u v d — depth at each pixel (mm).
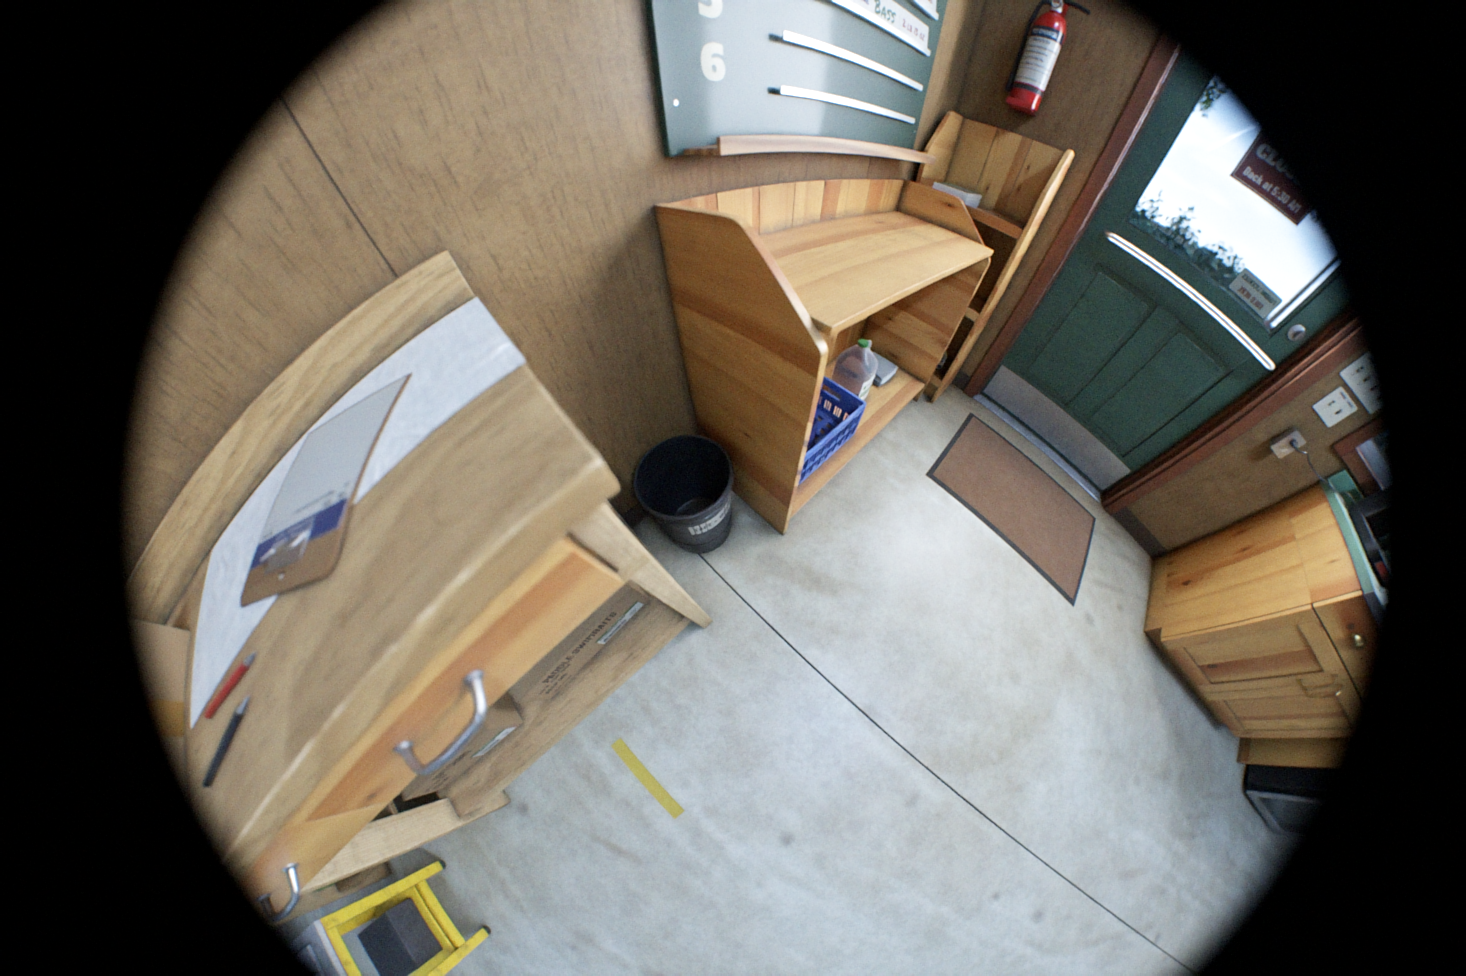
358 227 156
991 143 606
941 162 729
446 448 186
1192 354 568
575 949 450
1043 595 991
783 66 301
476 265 304
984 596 1000
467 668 201
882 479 1218
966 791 707
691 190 444
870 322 1313
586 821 670
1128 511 1067
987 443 1322
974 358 1325
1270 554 415
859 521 1134
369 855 227
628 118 279
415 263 238
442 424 199
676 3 153
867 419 1205
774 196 551
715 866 631
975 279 848
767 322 471
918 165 740
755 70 290
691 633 954
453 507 163
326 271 155
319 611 122
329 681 103
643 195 399
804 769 772
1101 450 1101
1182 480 776
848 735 814
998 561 1060
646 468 864
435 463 180
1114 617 927
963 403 1450
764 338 504
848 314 431
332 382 223
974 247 714
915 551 1081
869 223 717
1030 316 1008
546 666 577
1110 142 350
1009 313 1048
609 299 512
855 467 1242
